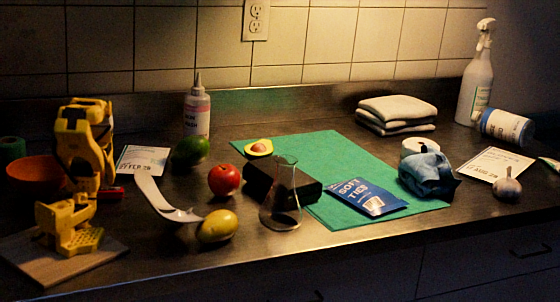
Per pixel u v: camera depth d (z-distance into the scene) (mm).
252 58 1709
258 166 1398
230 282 1180
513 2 2042
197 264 1122
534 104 2256
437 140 1789
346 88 1855
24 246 1103
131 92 1593
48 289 1018
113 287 1046
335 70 1836
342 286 1309
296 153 1604
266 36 1698
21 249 1094
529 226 1503
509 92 2181
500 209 1434
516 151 1771
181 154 1429
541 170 1664
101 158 1110
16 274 1045
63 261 1074
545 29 2147
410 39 1911
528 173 1637
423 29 1918
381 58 1890
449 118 1971
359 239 1254
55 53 1485
